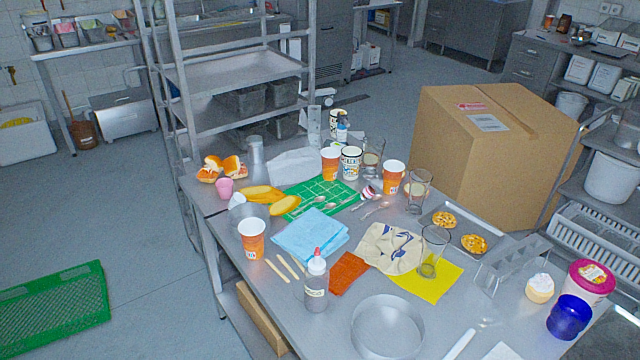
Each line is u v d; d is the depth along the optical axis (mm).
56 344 1861
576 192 2126
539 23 5134
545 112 2412
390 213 1360
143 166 3184
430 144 2653
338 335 964
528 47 3486
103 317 1959
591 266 1018
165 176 3072
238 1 4131
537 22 5151
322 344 943
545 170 2339
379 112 4126
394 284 1101
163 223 2615
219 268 1979
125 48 3716
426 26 5882
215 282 1830
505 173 2295
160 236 2511
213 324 1986
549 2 4940
